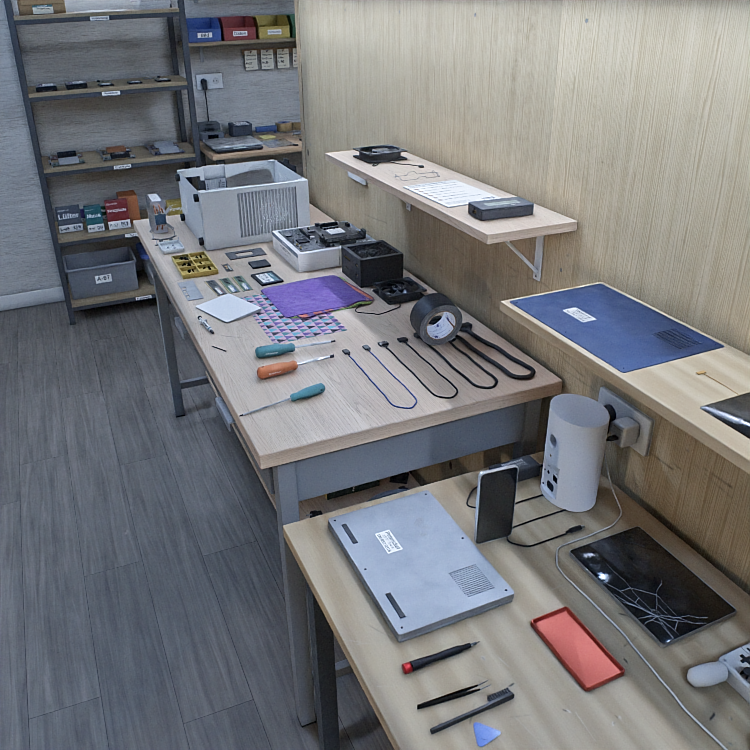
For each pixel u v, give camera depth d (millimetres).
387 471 1598
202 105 4322
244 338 1865
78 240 3959
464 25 1729
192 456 2952
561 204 1538
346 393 1605
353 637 1178
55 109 4010
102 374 3595
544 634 1172
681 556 1329
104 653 2068
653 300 1347
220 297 2091
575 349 1199
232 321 1961
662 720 1027
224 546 2471
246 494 2725
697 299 1248
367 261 2132
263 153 3945
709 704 1048
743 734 1001
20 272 4308
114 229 4065
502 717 1041
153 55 4095
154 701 1924
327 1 2455
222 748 1800
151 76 4139
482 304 1926
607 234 1426
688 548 1348
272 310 2021
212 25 4094
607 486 1522
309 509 2361
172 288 2186
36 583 2318
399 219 2287
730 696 1059
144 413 3257
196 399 3362
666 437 1387
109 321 4173
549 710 1049
